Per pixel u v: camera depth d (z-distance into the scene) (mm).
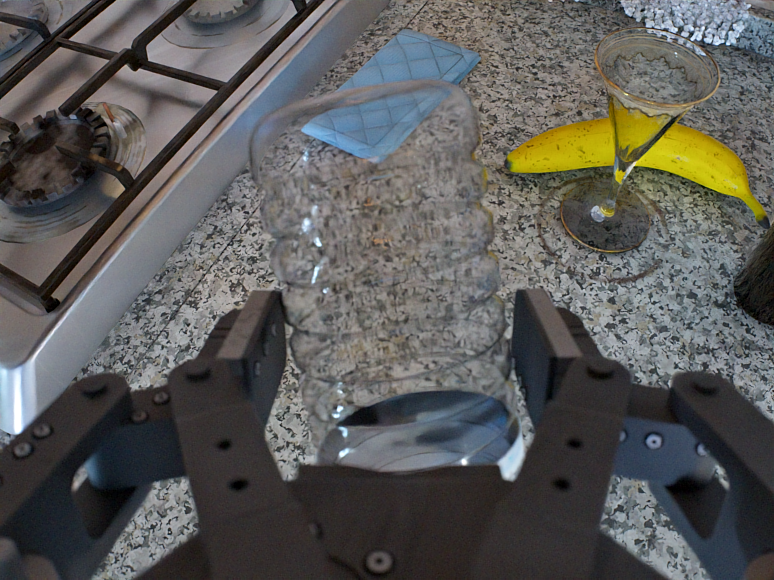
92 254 373
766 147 420
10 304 344
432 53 488
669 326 348
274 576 59
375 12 530
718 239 379
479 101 463
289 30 458
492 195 411
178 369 111
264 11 501
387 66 482
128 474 106
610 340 346
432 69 477
